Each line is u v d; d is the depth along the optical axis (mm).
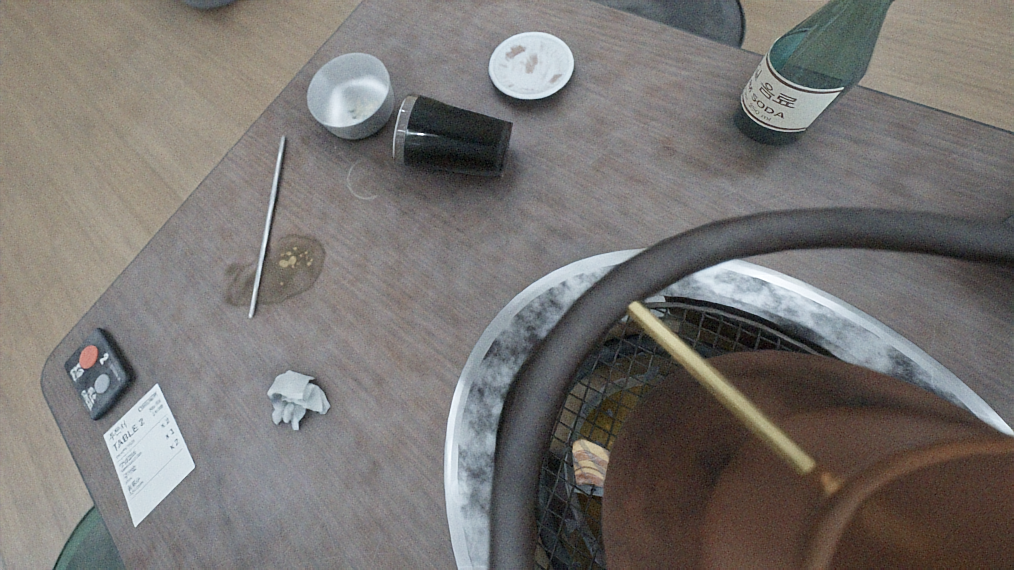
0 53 2419
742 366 230
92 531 780
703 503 180
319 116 628
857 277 411
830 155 457
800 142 469
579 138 540
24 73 2266
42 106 2101
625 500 220
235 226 634
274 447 495
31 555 1238
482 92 607
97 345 601
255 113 1680
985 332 375
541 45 595
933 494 111
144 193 1677
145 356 589
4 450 1398
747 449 179
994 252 170
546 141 551
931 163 431
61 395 602
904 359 379
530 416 188
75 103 2035
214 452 511
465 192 554
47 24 2402
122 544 500
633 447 229
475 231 530
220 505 486
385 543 429
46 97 2122
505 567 171
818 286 416
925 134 442
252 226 625
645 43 567
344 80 664
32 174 1916
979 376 365
